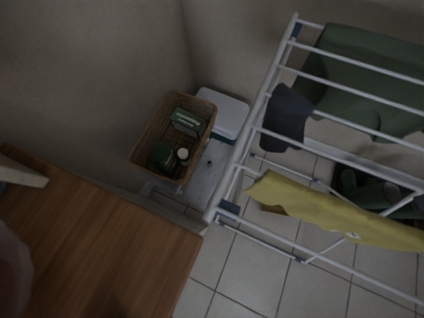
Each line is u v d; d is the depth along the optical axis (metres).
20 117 0.411
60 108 0.485
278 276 1.056
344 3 0.575
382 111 0.523
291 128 0.396
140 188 1.104
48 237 0.317
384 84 0.456
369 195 0.938
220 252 1.097
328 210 0.290
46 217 0.328
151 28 0.679
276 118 0.378
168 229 0.323
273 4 0.655
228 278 1.050
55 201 0.338
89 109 0.568
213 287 1.034
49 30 0.399
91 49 0.501
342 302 1.016
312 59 0.536
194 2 0.765
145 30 0.656
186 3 0.782
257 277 1.053
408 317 0.995
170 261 0.306
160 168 0.656
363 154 1.173
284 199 0.328
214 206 0.286
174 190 0.730
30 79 0.401
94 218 0.329
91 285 0.293
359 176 1.267
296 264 1.079
